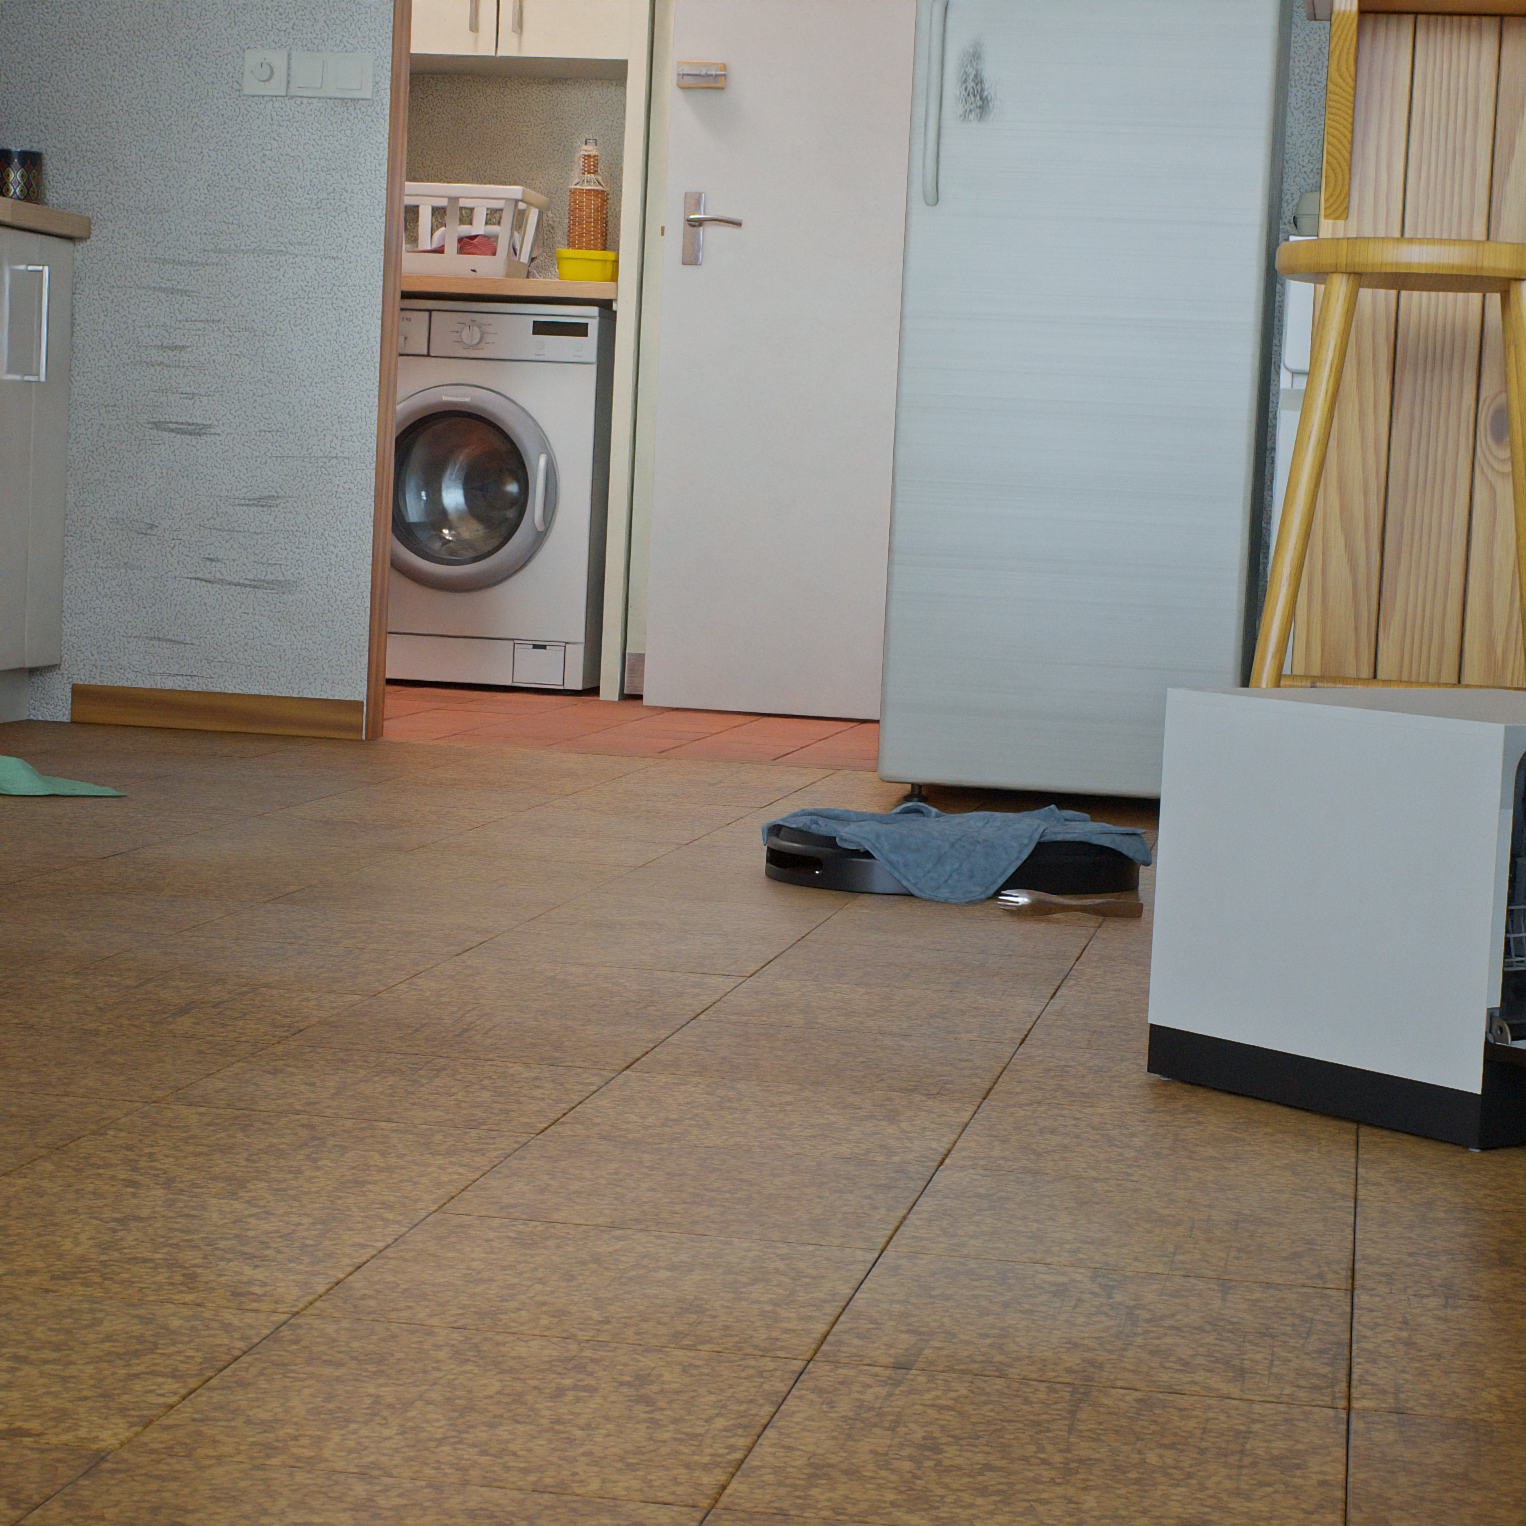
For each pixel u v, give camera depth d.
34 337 6.140
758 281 7.344
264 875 4.175
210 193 6.245
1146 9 5.326
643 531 7.699
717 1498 1.721
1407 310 4.110
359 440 6.231
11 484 6.070
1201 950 2.971
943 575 5.440
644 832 4.892
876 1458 1.801
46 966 3.363
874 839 4.276
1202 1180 2.582
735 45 7.319
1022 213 5.379
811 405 7.340
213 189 6.243
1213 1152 2.695
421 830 4.775
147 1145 2.521
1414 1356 2.074
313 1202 2.358
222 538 6.287
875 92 7.267
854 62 7.271
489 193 7.678
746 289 7.350
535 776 5.699
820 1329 2.070
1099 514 5.392
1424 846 2.775
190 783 5.290
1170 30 5.322
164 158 6.254
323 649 6.270
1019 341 5.394
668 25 7.610
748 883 4.336
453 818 4.958
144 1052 2.909
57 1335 1.970
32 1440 1.760
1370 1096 2.825
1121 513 5.387
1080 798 5.783
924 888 4.267
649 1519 1.678
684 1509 1.697
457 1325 2.037
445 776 5.618
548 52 7.845
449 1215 2.334
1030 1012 3.376
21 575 6.141
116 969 3.367
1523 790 3.194
